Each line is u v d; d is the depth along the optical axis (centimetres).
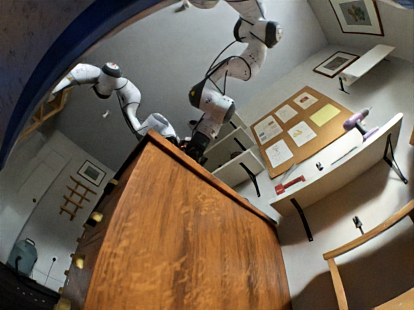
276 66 142.7
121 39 121.7
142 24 113.5
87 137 212.3
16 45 6.4
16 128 12.7
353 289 24.0
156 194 25.1
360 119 47.1
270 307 27.3
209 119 55.3
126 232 17.1
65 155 184.4
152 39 126.0
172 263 19.3
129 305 10.9
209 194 37.8
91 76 55.1
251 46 48.5
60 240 128.2
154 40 127.0
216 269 24.6
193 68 150.0
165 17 110.8
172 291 16.1
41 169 140.6
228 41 128.9
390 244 22.1
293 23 106.4
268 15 105.4
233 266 28.5
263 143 111.3
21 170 111.1
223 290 22.2
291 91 121.9
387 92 44.2
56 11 6.2
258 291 28.6
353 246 22.8
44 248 102.9
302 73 123.0
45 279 79.5
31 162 129.1
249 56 47.7
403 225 20.7
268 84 158.3
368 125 51.3
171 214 25.2
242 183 105.8
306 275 41.7
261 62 49.7
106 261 12.7
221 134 149.3
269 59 138.3
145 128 67.6
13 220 77.3
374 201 35.9
